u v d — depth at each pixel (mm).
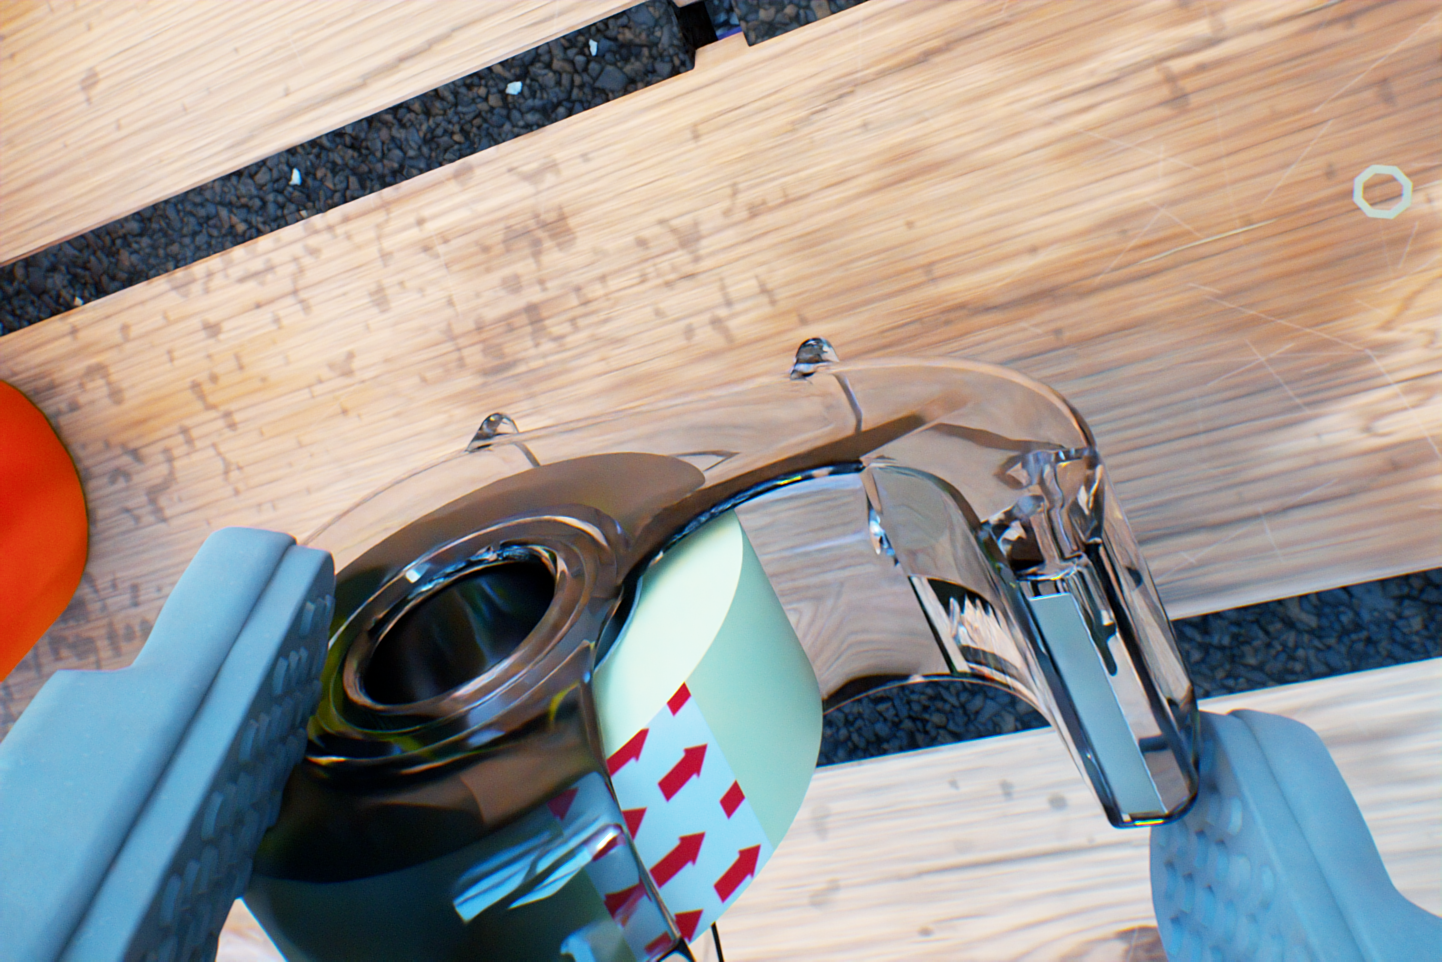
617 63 228
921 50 211
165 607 133
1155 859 150
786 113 219
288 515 263
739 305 227
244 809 123
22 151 271
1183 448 207
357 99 245
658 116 227
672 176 227
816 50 216
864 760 232
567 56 231
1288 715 207
